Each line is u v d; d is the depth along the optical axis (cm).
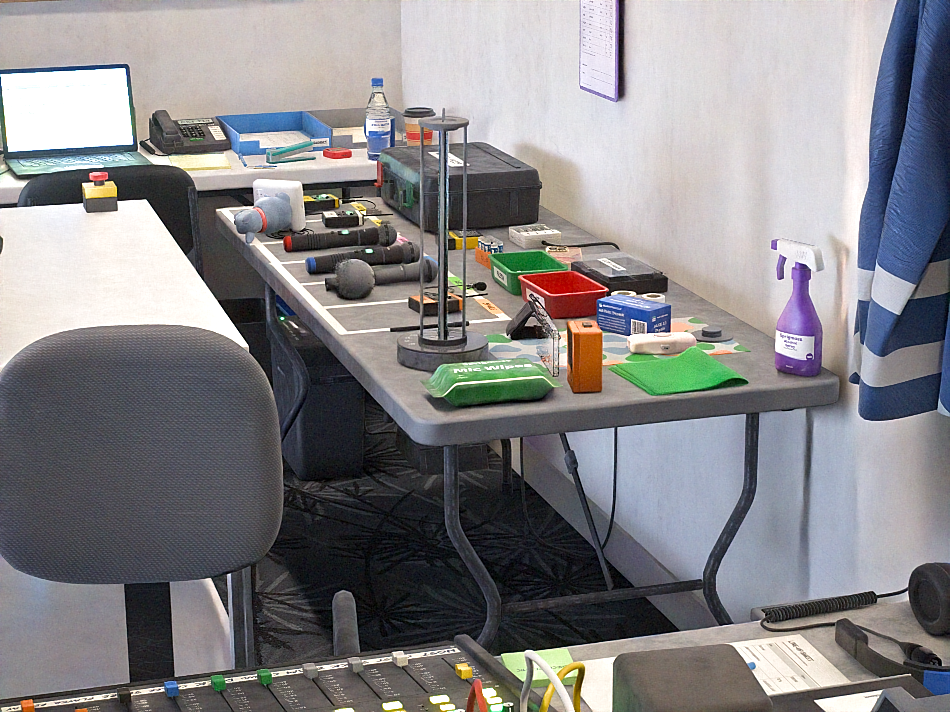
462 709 200.1
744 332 377.4
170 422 277.7
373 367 357.0
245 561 280.9
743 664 188.4
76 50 579.5
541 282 402.0
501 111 521.2
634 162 436.9
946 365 304.2
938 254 306.9
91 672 358.6
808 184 358.9
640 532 452.8
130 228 430.8
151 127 575.3
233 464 278.0
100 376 276.1
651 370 351.1
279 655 421.6
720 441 405.9
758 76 374.5
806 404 346.4
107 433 277.2
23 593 393.9
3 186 520.9
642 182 433.5
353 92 606.4
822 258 344.9
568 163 476.6
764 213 377.2
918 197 299.4
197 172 537.0
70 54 579.3
